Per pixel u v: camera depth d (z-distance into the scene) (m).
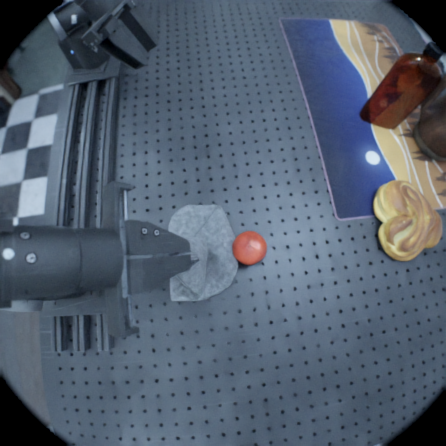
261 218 0.447
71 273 0.173
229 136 0.492
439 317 0.400
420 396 0.361
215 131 0.495
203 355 0.385
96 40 0.294
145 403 0.363
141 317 0.400
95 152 0.482
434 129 0.425
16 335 1.167
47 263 0.159
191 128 0.497
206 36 0.572
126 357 0.382
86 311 0.376
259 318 0.401
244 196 0.458
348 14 0.613
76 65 0.497
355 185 0.465
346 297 0.411
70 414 0.353
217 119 0.503
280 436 0.351
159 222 0.444
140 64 0.374
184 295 0.384
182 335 0.393
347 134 0.496
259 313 0.404
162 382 0.373
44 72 1.665
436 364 0.376
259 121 0.502
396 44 0.583
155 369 0.378
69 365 0.376
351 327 0.397
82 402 0.360
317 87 0.528
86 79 0.503
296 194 0.460
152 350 0.388
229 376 0.377
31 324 1.187
